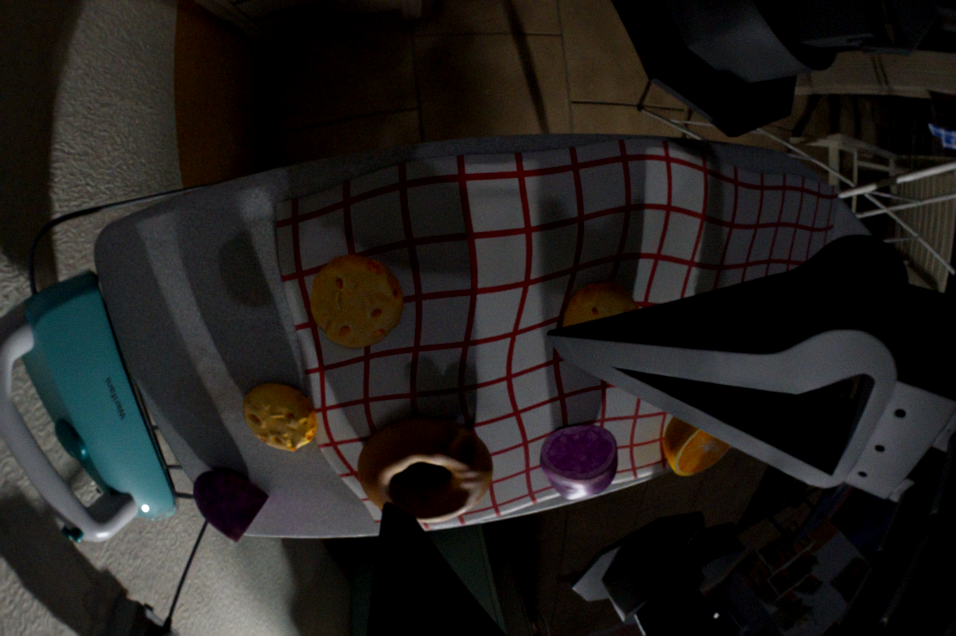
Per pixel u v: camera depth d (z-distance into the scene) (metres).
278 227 0.203
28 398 0.157
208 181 0.587
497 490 0.305
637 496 1.702
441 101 0.951
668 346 0.060
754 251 0.264
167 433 0.238
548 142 0.214
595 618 2.392
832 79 0.531
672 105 1.040
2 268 0.134
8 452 0.109
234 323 0.219
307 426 0.236
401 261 0.224
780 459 0.056
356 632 0.760
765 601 2.225
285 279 0.214
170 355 0.217
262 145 0.855
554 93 0.985
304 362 0.235
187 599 0.288
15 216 0.148
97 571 0.165
